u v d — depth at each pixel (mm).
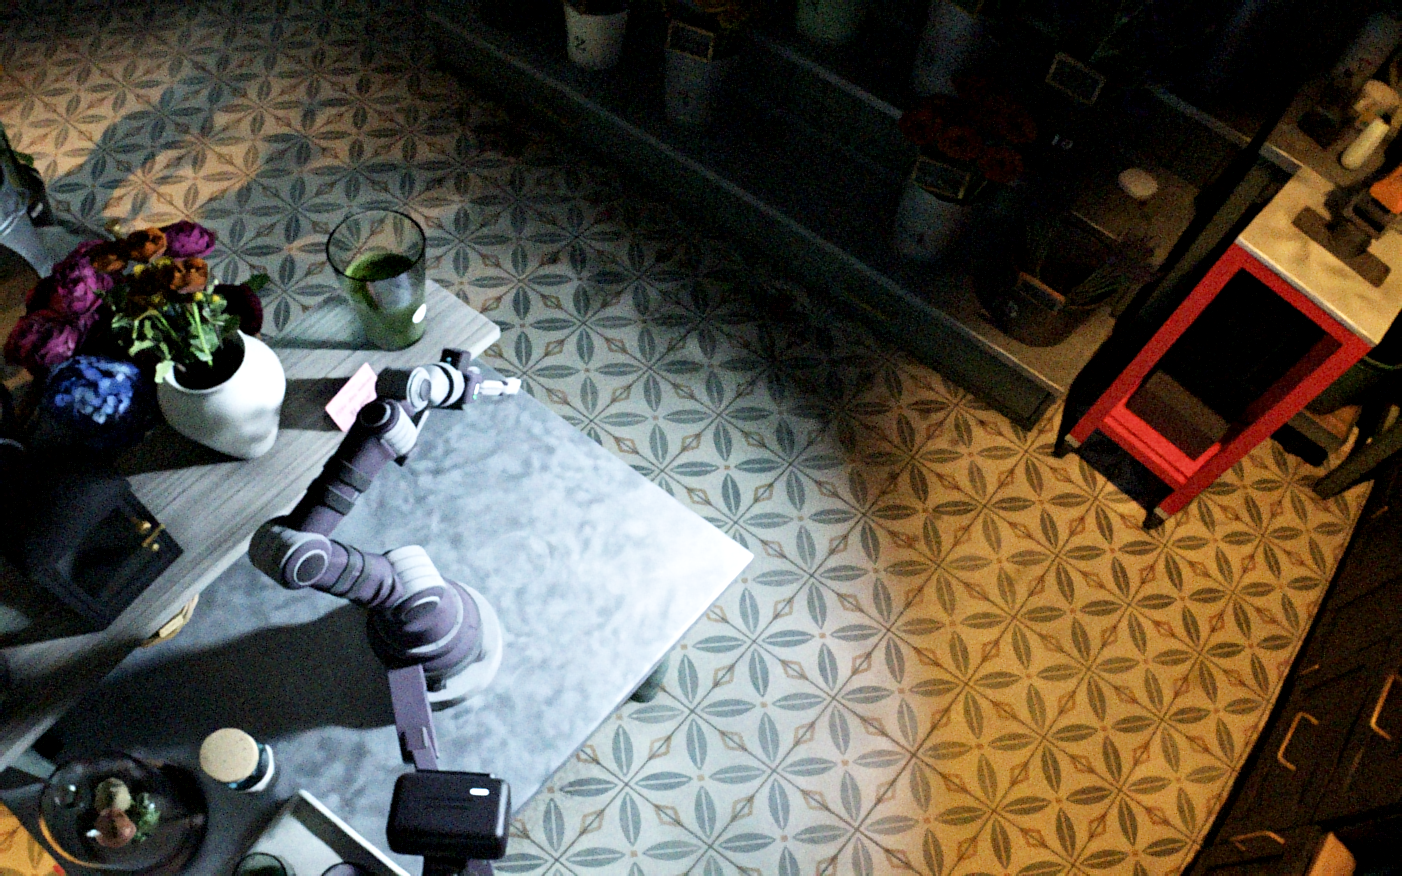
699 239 2621
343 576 932
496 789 788
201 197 2534
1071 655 2156
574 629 1318
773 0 2467
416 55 2875
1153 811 1996
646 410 2350
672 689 2034
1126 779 2026
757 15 2149
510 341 2405
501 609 1320
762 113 2573
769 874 1870
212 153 2614
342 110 2735
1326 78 2013
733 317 2507
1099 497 2363
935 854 1917
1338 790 1572
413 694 1129
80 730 1172
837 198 2449
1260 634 2225
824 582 2185
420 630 1087
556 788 1911
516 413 1467
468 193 2622
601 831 1879
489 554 1357
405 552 1047
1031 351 2280
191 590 1128
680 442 2318
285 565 853
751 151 2498
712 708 2023
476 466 1419
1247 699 2141
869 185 2484
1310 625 2250
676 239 2613
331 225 2526
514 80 2684
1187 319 1874
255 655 1251
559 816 1885
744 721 2016
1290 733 1828
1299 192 1760
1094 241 2207
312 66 2816
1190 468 2171
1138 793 2013
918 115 1973
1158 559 2297
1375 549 2156
